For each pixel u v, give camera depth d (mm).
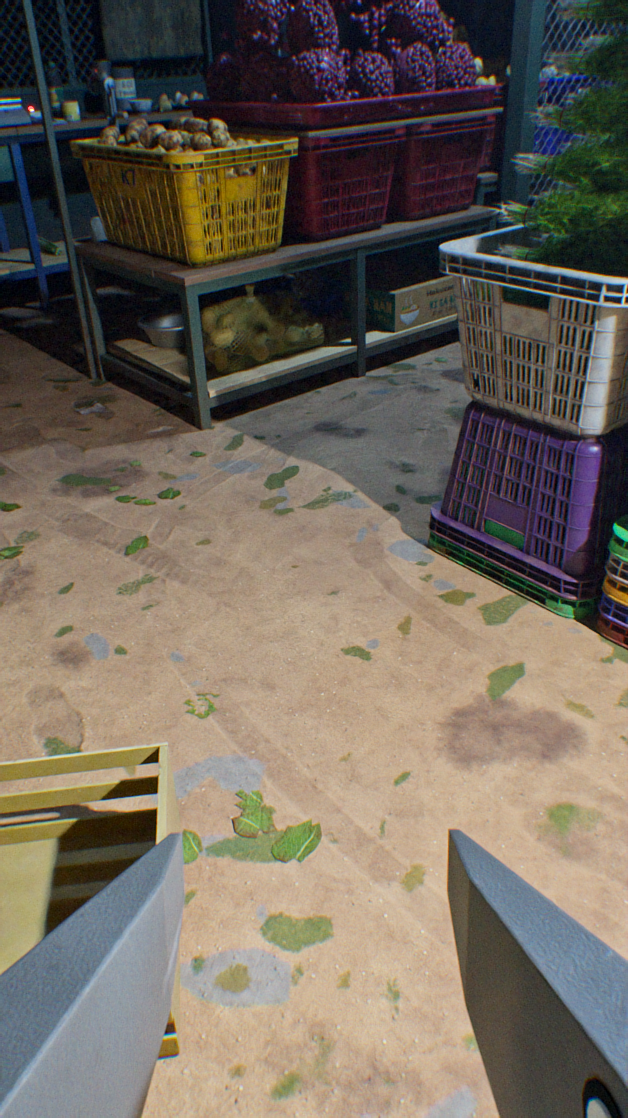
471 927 103
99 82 3883
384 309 3193
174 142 2540
